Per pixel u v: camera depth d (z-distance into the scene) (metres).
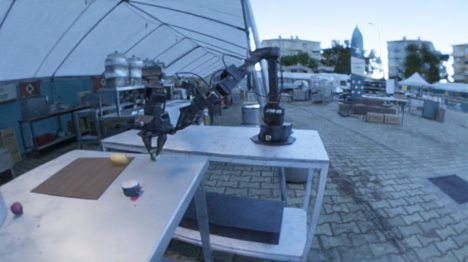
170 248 1.155
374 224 1.219
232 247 0.942
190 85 0.649
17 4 1.233
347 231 1.215
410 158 2.336
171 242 1.217
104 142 1.001
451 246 0.697
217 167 2.508
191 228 1.075
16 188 0.385
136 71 2.340
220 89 0.654
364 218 1.317
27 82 2.719
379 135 3.658
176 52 7.762
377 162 2.353
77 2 2.153
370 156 2.584
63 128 3.997
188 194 0.487
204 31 4.468
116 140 1.000
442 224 0.941
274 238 0.932
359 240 1.096
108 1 2.709
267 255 0.889
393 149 2.782
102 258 0.242
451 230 0.834
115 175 0.551
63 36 2.644
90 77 4.925
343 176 2.085
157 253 0.291
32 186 0.420
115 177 0.538
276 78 0.869
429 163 2.066
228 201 1.225
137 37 4.768
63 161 0.645
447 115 6.667
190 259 1.073
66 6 2.046
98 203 0.401
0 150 0.881
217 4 2.075
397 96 4.438
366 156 2.606
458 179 1.467
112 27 3.548
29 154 2.762
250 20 1.098
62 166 0.596
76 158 0.686
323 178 0.706
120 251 0.267
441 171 1.764
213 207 1.160
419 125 4.518
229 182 2.114
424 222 1.055
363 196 1.630
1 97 2.084
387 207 1.388
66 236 0.269
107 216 0.358
